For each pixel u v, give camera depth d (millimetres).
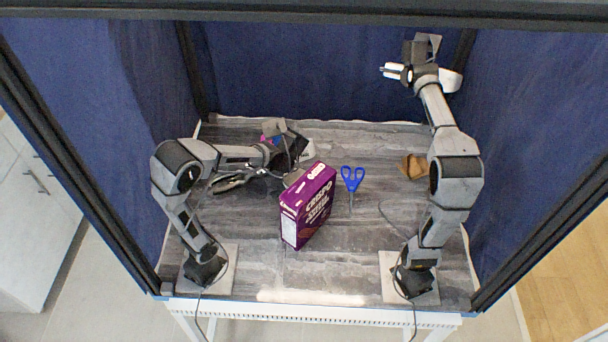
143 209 975
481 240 1020
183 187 734
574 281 1948
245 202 1205
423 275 951
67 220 1933
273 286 1038
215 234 1136
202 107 1372
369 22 394
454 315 991
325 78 1276
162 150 732
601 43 619
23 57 546
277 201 1206
